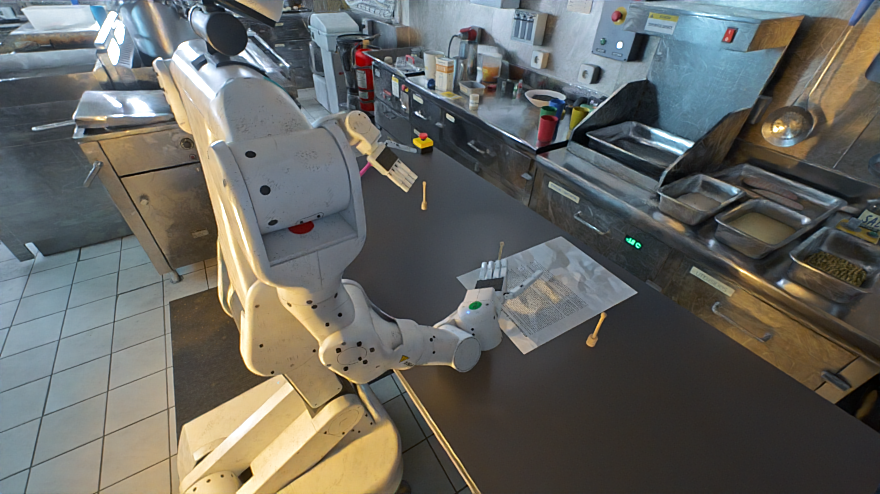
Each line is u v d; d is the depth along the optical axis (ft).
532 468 2.196
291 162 1.224
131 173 5.510
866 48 3.528
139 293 6.662
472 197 4.617
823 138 3.970
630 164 4.438
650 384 2.649
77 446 4.620
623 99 4.950
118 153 5.295
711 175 4.210
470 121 6.102
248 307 2.012
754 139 4.487
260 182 1.170
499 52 7.717
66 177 6.781
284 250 1.338
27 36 8.602
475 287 3.062
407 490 3.949
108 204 7.357
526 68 7.154
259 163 1.177
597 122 4.930
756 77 4.006
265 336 2.178
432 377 2.649
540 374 2.690
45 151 6.434
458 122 6.554
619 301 3.281
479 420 2.413
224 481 3.343
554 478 2.157
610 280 3.492
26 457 4.507
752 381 2.690
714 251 3.322
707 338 2.986
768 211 3.642
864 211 3.631
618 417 2.453
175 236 6.331
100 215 7.390
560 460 2.235
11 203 6.579
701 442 2.340
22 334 5.907
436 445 4.739
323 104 14.226
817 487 2.155
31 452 4.552
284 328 2.238
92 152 5.128
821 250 3.358
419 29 10.030
